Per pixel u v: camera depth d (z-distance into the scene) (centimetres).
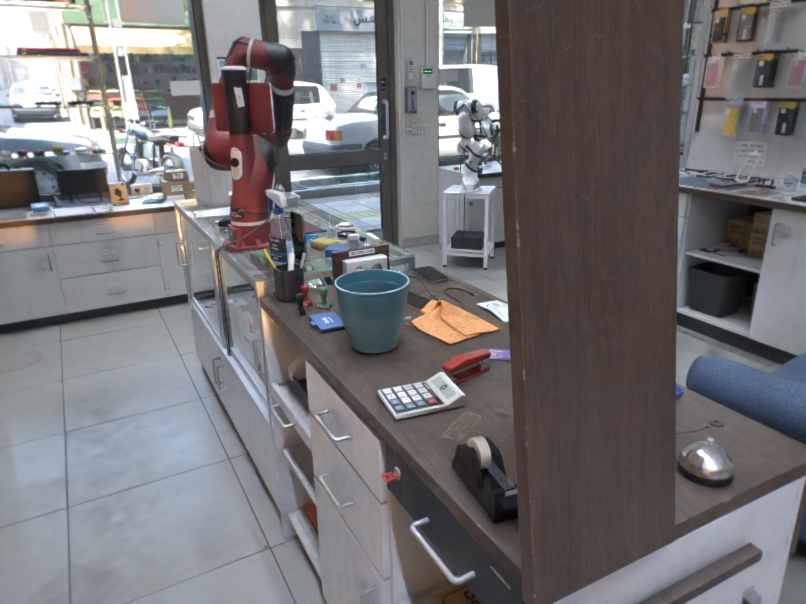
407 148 548.8
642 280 74.9
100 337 388.8
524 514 73.2
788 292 322.3
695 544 95.1
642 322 76.1
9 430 288.1
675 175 74.7
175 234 424.4
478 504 95.4
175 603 191.6
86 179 432.8
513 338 68.8
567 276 69.1
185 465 258.6
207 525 223.9
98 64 420.6
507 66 61.6
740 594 100.7
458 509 95.6
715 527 96.6
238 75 204.5
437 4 523.2
